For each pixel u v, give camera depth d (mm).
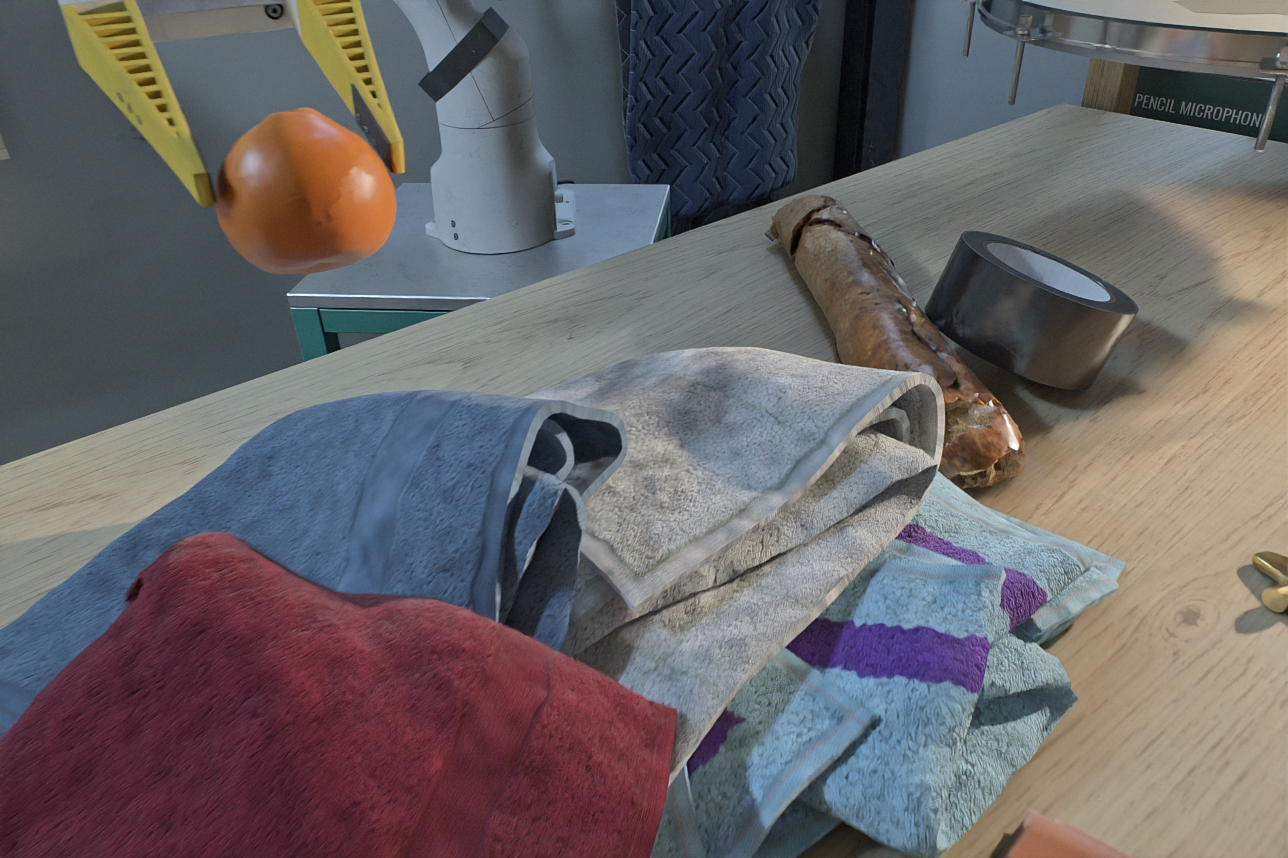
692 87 1762
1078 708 325
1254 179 783
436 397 346
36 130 1250
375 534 314
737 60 1804
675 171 1845
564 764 249
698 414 373
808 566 320
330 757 240
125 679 254
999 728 305
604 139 1855
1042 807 293
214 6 399
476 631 270
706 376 392
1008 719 309
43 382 1376
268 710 245
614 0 1744
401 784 240
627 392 407
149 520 369
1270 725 317
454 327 594
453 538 295
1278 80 474
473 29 985
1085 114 969
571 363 548
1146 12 597
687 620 306
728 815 277
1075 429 473
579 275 657
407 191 1306
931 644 296
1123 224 707
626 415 382
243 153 304
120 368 1438
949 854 281
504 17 1617
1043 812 292
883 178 815
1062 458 452
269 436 393
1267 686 331
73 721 251
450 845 235
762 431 355
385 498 316
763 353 400
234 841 232
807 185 2305
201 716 248
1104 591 350
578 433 357
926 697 285
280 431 392
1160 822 288
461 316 607
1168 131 908
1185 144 871
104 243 1356
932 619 303
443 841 235
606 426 347
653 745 266
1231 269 632
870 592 319
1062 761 307
